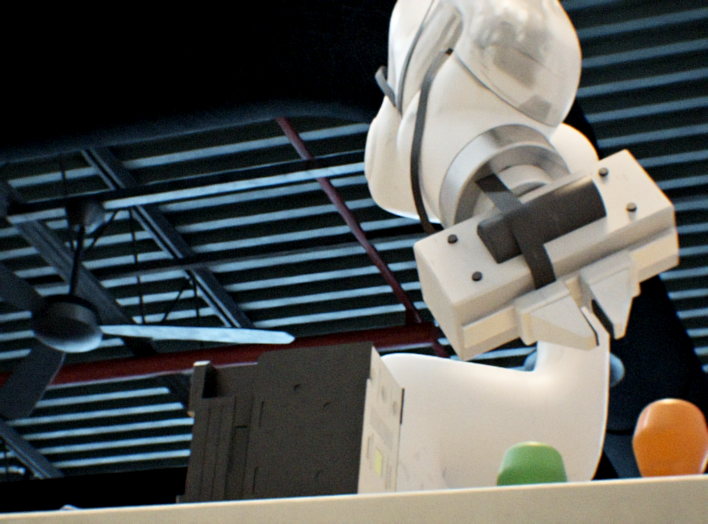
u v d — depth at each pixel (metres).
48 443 9.706
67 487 8.376
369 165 1.407
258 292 8.233
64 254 6.983
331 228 7.672
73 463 9.827
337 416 0.853
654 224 1.075
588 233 1.072
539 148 1.118
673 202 6.387
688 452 0.825
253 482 0.855
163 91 5.203
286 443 0.857
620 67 6.673
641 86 6.684
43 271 8.197
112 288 8.344
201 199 7.589
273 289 8.207
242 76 5.111
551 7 1.188
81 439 9.634
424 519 0.764
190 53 5.130
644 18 6.371
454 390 1.278
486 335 1.065
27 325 8.668
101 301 7.250
